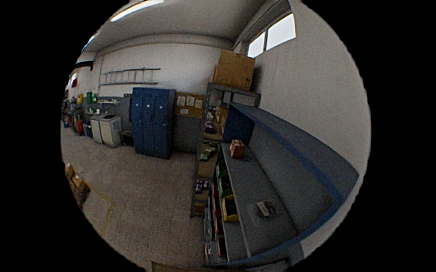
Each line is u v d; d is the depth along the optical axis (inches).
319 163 5.52
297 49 16.79
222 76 36.06
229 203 25.13
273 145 25.10
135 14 30.30
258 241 9.72
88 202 27.15
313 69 13.56
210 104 114.56
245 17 45.82
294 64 18.98
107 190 51.44
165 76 99.86
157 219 51.38
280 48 23.51
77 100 75.74
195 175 45.89
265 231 11.32
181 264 25.33
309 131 15.49
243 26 58.76
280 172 20.60
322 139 12.36
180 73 100.43
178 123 119.28
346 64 4.88
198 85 106.56
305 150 7.40
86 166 54.78
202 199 54.49
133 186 68.33
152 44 83.90
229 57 33.60
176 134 123.71
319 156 6.68
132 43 77.87
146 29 62.70
